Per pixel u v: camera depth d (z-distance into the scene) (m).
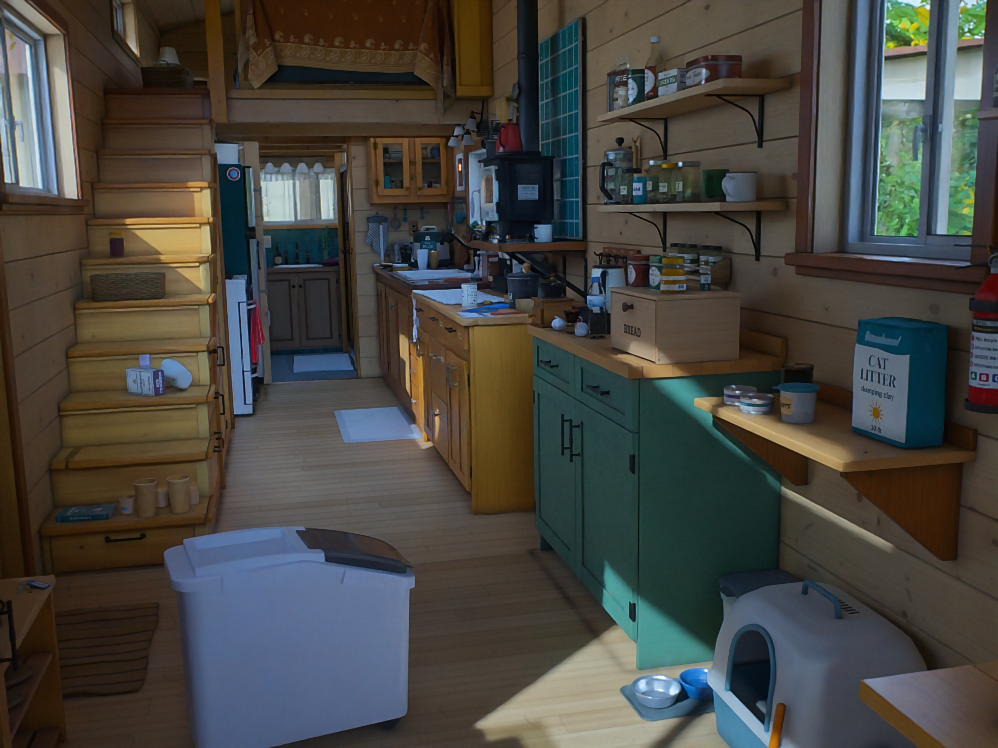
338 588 2.434
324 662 2.454
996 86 1.826
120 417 4.215
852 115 2.594
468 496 4.678
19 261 3.642
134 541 3.799
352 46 6.042
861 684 1.223
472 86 6.159
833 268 2.499
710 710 2.640
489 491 4.394
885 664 2.151
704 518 2.858
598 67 4.260
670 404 2.778
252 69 5.881
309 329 9.480
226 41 9.330
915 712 1.145
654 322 2.742
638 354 2.868
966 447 2.085
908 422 2.086
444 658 2.990
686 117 3.406
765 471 2.878
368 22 6.040
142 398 4.228
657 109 3.250
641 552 2.830
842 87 2.601
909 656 2.169
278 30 5.932
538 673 2.881
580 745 2.491
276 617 2.382
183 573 2.315
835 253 2.633
